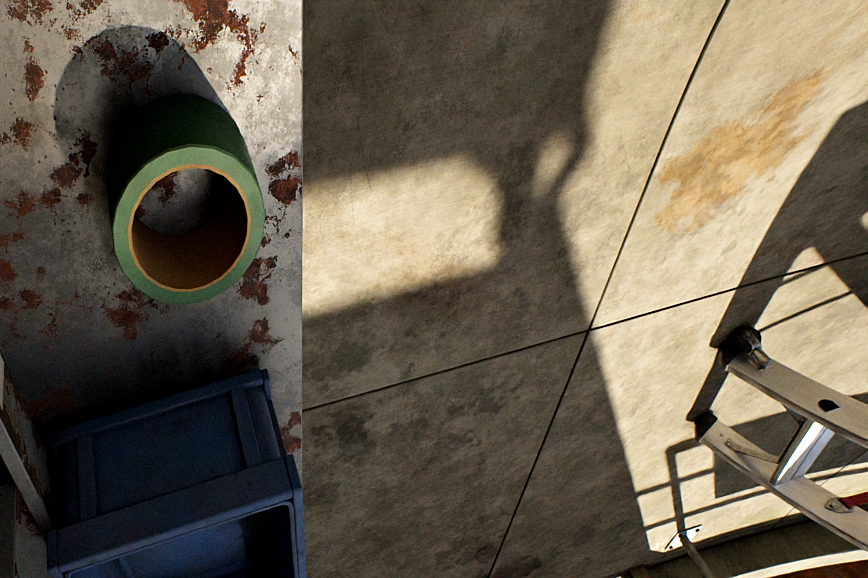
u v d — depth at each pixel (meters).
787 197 1.725
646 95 1.390
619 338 1.955
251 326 0.528
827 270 1.988
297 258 0.494
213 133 0.372
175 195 0.433
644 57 1.326
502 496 2.433
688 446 2.560
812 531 3.420
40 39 0.351
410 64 1.209
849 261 1.983
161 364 0.530
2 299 0.452
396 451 2.053
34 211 0.415
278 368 0.569
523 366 1.924
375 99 1.238
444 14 1.162
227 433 0.518
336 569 2.486
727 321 2.044
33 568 0.592
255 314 0.520
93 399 0.537
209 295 0.431
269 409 0.549
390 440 2.005
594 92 1.352
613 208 1.588
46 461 0.508
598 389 2.112
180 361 0.533
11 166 0.392
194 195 0.436
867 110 1.592
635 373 2.107
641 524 2.965
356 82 1.205
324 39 1.138
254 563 0.759
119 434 0.529
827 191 1.748
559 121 1.378
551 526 2.721
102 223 0.433
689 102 1.432
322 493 2.107
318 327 1.600
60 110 0.378
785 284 1.987
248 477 0.484
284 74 0.398
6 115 0.372
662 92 1.396
